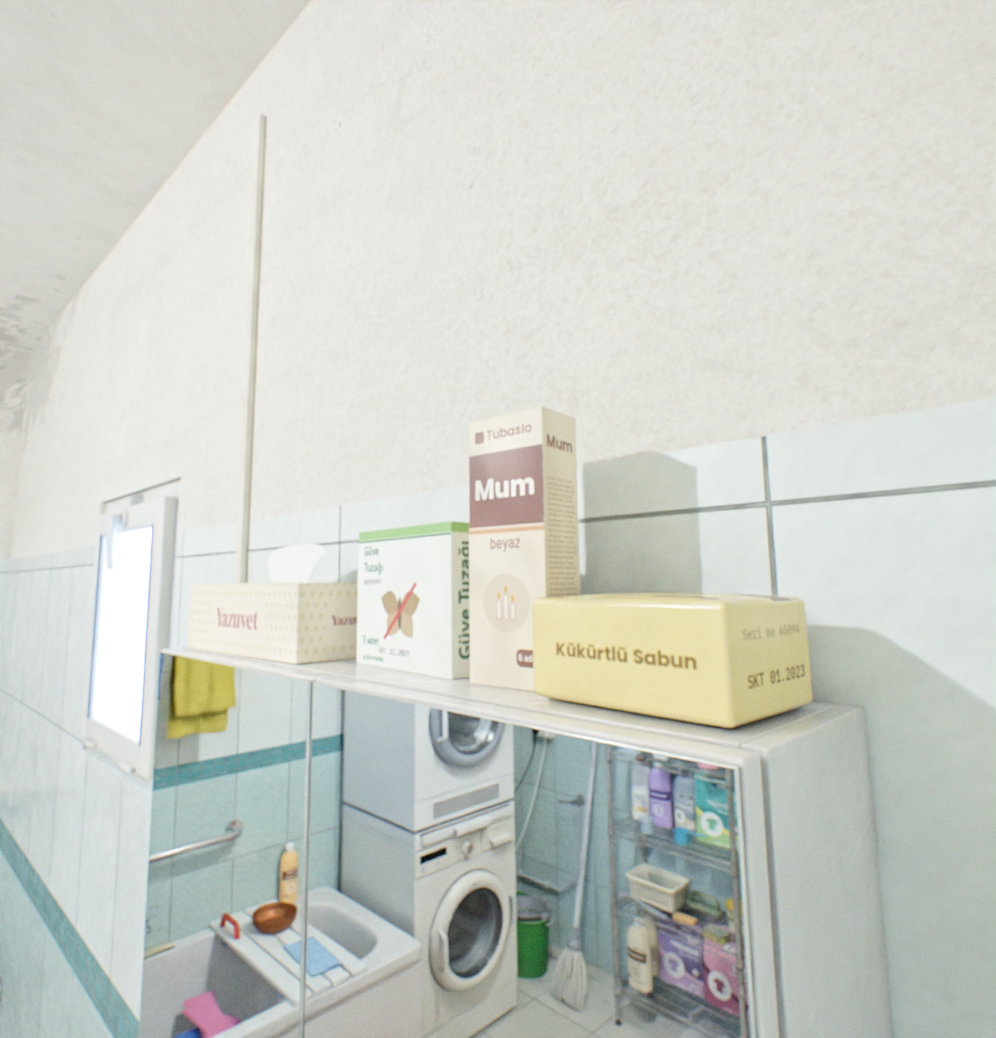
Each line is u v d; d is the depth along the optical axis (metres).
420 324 0.695
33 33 1.014
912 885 0.343
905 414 0.365
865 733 0.360
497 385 0.602
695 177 0.474
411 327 0.706
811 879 0.289
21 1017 1.628
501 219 0.619
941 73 0.368
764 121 0.440
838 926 0.305
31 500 2.126
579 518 0.520
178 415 1.203
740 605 0.314
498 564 0.448
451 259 0.667
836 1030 0.290
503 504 0.451
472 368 0.629
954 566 0.343
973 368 0.345
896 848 0.349
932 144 0.368
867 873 0.339
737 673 0.304
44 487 1.998
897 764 0.352
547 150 0.584
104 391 1.594
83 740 1.454
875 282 0.382
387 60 0.792
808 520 0.396
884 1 0.393
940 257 0.360
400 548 0.540
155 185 1.401
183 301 1.240
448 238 0.674
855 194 0.395
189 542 1.108
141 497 1.333
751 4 0.455
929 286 0.362
